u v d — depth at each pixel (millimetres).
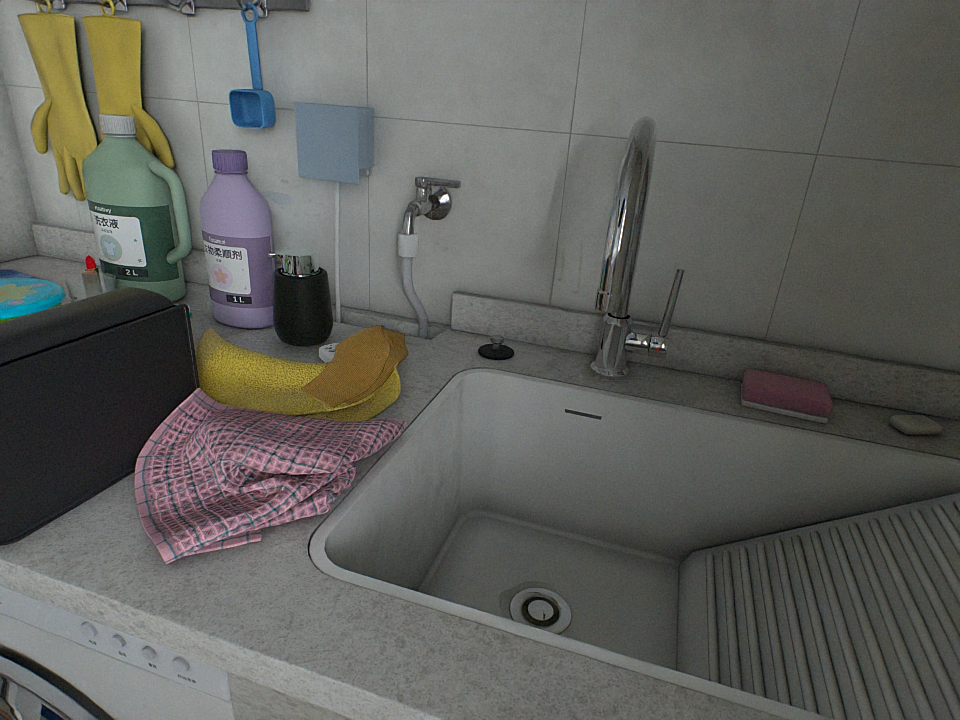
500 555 805
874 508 709
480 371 804
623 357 804
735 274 794
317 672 375
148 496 512
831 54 676
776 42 687
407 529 670
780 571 680
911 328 754
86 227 1116
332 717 456
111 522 487
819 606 618
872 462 692
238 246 829
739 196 758
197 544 450
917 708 482
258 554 465
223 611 413
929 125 672
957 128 666
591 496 821
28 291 745
